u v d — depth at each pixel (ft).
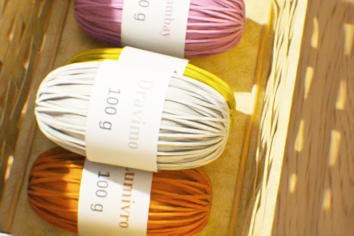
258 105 3.147
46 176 2.811
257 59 3.194
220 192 3.038
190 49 3.064
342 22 3.278
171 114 2.633
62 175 2.797
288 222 3.020
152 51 3.073
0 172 2.972
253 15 3.268
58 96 2.679
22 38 3.027
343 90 3.186
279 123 2.557
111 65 2.705
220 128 2.668
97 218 2.784
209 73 2.976
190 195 2.794
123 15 3.002
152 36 3.021
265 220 2.441
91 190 2.769
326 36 3.258
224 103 2.702
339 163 3.092
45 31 3.262
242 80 3.180
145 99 2.630
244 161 3.052
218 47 3.068
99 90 2.645
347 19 3.282
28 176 2.860
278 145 2.515
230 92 2.955
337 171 3.082
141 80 2.660
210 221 3.003
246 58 3.209
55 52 3.194
